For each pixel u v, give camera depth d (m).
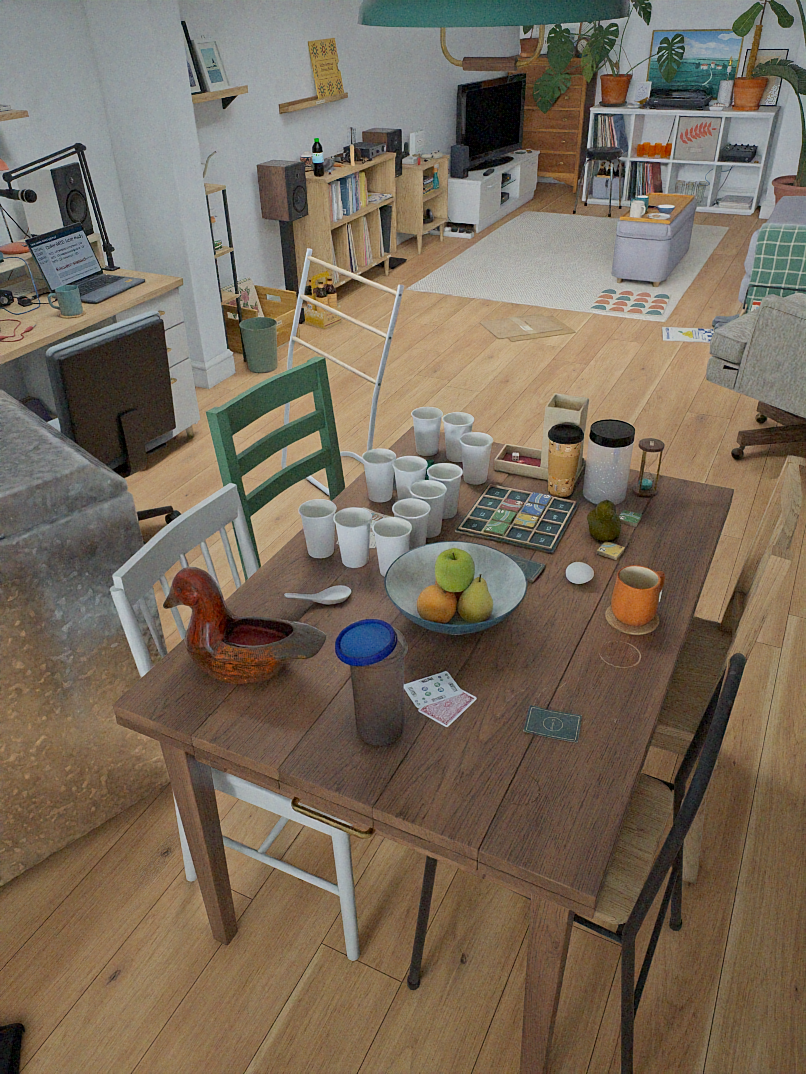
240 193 4.904
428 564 1.715
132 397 2.763
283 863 1.822
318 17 5.191
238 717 1.446
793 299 3.662
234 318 4.907
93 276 3.559
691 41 7.120
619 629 1.608
